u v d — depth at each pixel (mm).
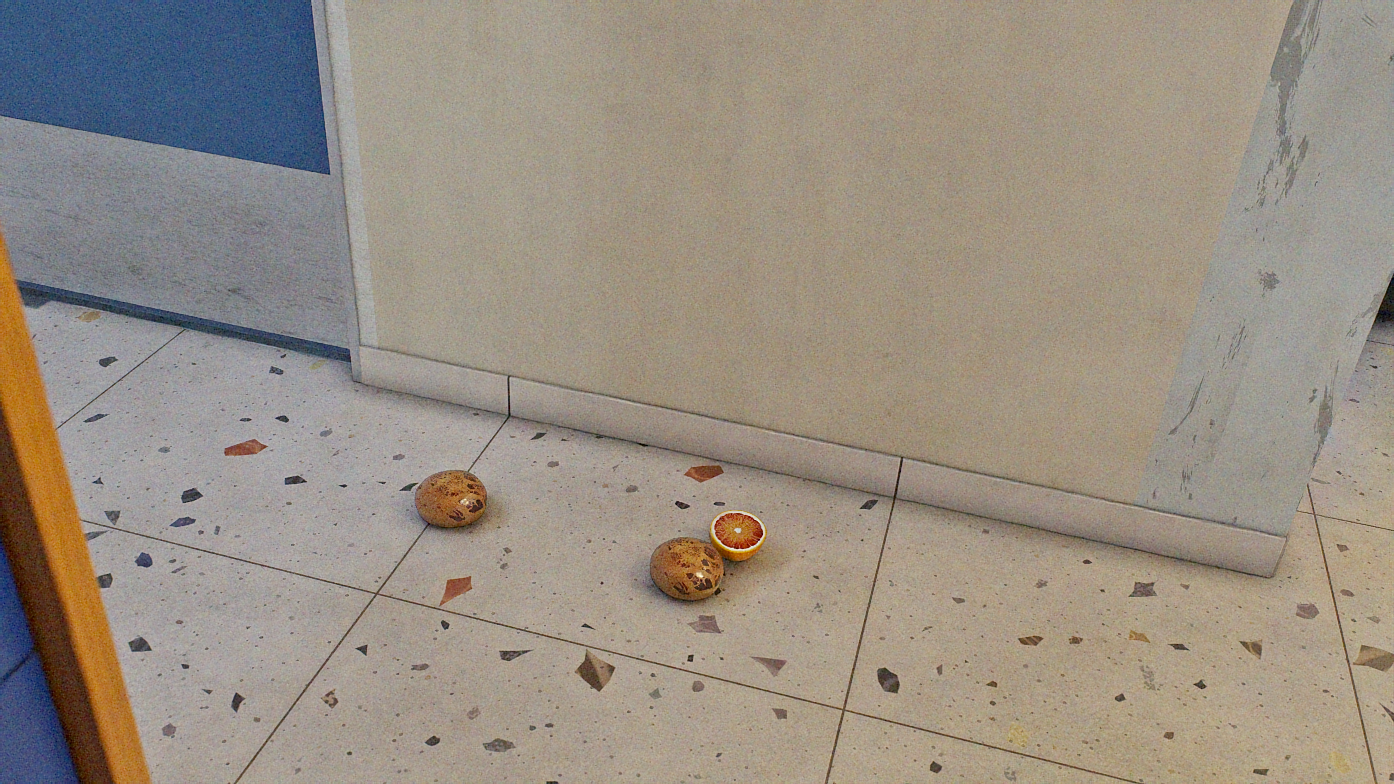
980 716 1453
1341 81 1357
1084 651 1555
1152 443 1646
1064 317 1587
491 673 1462
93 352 1985
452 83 1649
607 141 1631
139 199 1943
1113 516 1712
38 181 1980
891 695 1472
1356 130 1378
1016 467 1721
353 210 1797
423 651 1484
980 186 1527
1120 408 1632
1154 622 1608
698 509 1745
